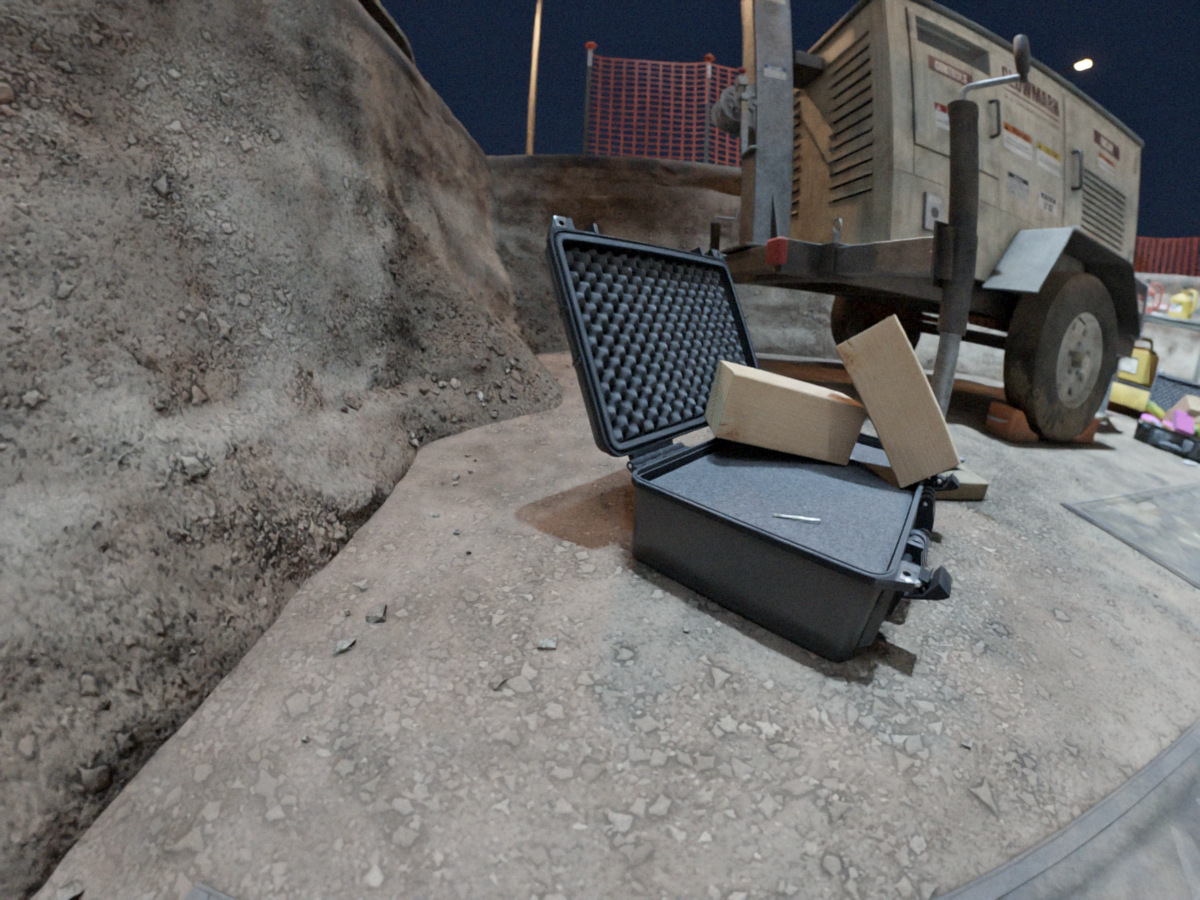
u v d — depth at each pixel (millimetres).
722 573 397
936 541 509
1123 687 206
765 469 525
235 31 388
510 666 327
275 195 548
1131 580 345
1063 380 968
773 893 150
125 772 133
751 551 366
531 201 2586
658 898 154
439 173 1505
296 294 586
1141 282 1005
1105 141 771
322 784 193
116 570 194
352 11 712
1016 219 920
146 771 145
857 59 899
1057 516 553
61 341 191
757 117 1184
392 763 223
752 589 375
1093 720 191
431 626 362
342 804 184
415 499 601
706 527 398
